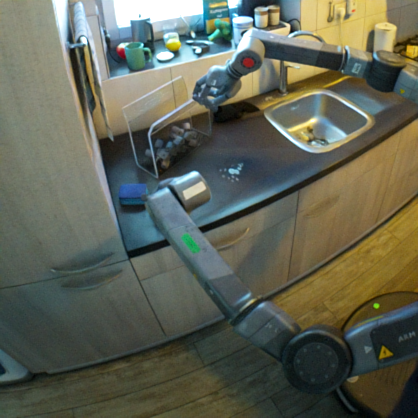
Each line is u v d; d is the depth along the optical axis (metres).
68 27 0.870
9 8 0.502
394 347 0.276
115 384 0.784
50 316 0.658
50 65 0.558
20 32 0.520
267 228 0.977
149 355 0.941
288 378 0.283
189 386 0.808
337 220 1.199
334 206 1.088
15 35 0.516
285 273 1.139
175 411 0.694
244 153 1.145
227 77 0.938
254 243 0.969
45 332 0.660
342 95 1.498
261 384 0.812
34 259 0.607
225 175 1.034
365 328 0.315
